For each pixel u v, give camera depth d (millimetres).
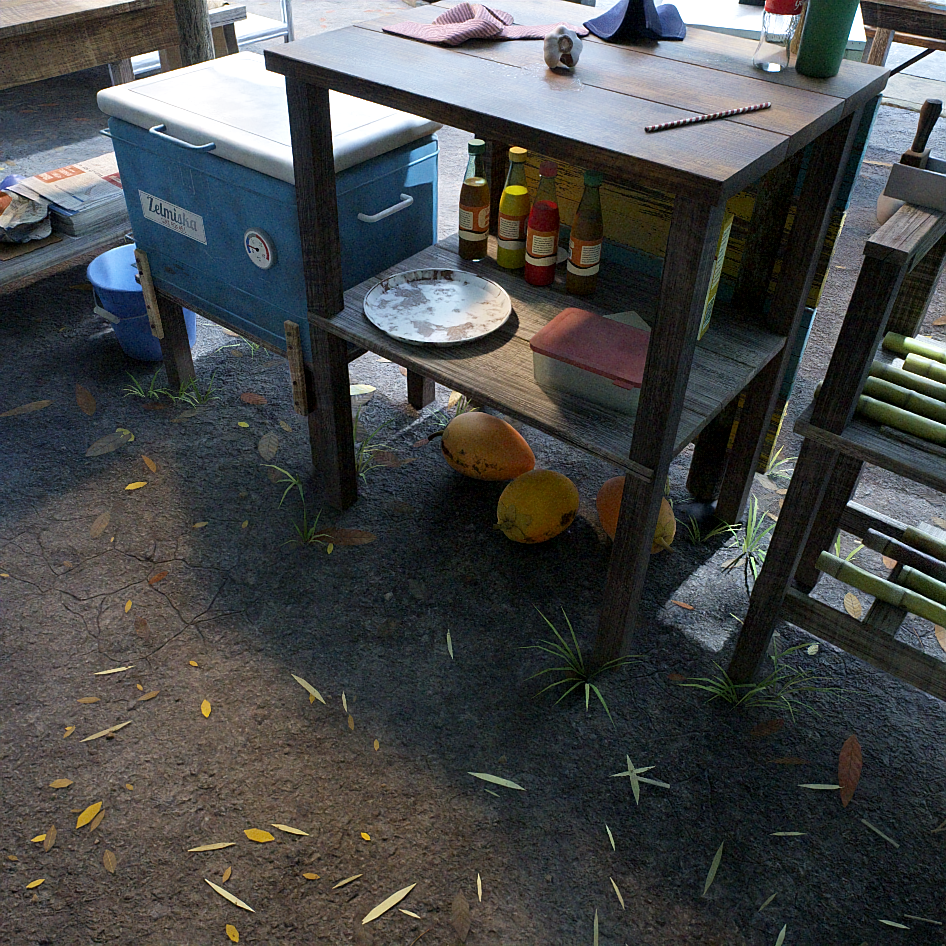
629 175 1069
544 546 1838
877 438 1228
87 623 1651
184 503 1906
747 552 1841
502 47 1382
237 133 1634
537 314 1635
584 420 1393
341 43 1374
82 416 2127
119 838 1341
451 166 3364
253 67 1935
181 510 1889
